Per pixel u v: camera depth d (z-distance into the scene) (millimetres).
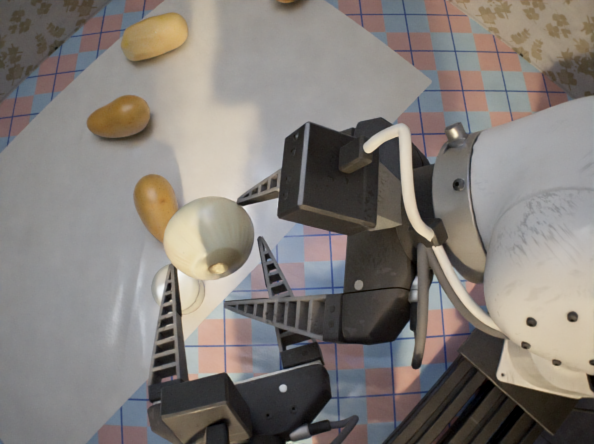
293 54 793
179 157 749
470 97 770
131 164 747
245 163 744
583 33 650
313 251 709
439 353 668
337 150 238
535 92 772
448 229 235
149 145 755
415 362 255
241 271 702
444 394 615
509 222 191
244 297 693
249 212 724
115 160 749
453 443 597
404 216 263
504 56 790
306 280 698
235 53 795
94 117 718
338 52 793
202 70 788
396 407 650
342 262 704
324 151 234
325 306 310
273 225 718
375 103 767
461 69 784
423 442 599
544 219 175
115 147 755
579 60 696
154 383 387
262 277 700
